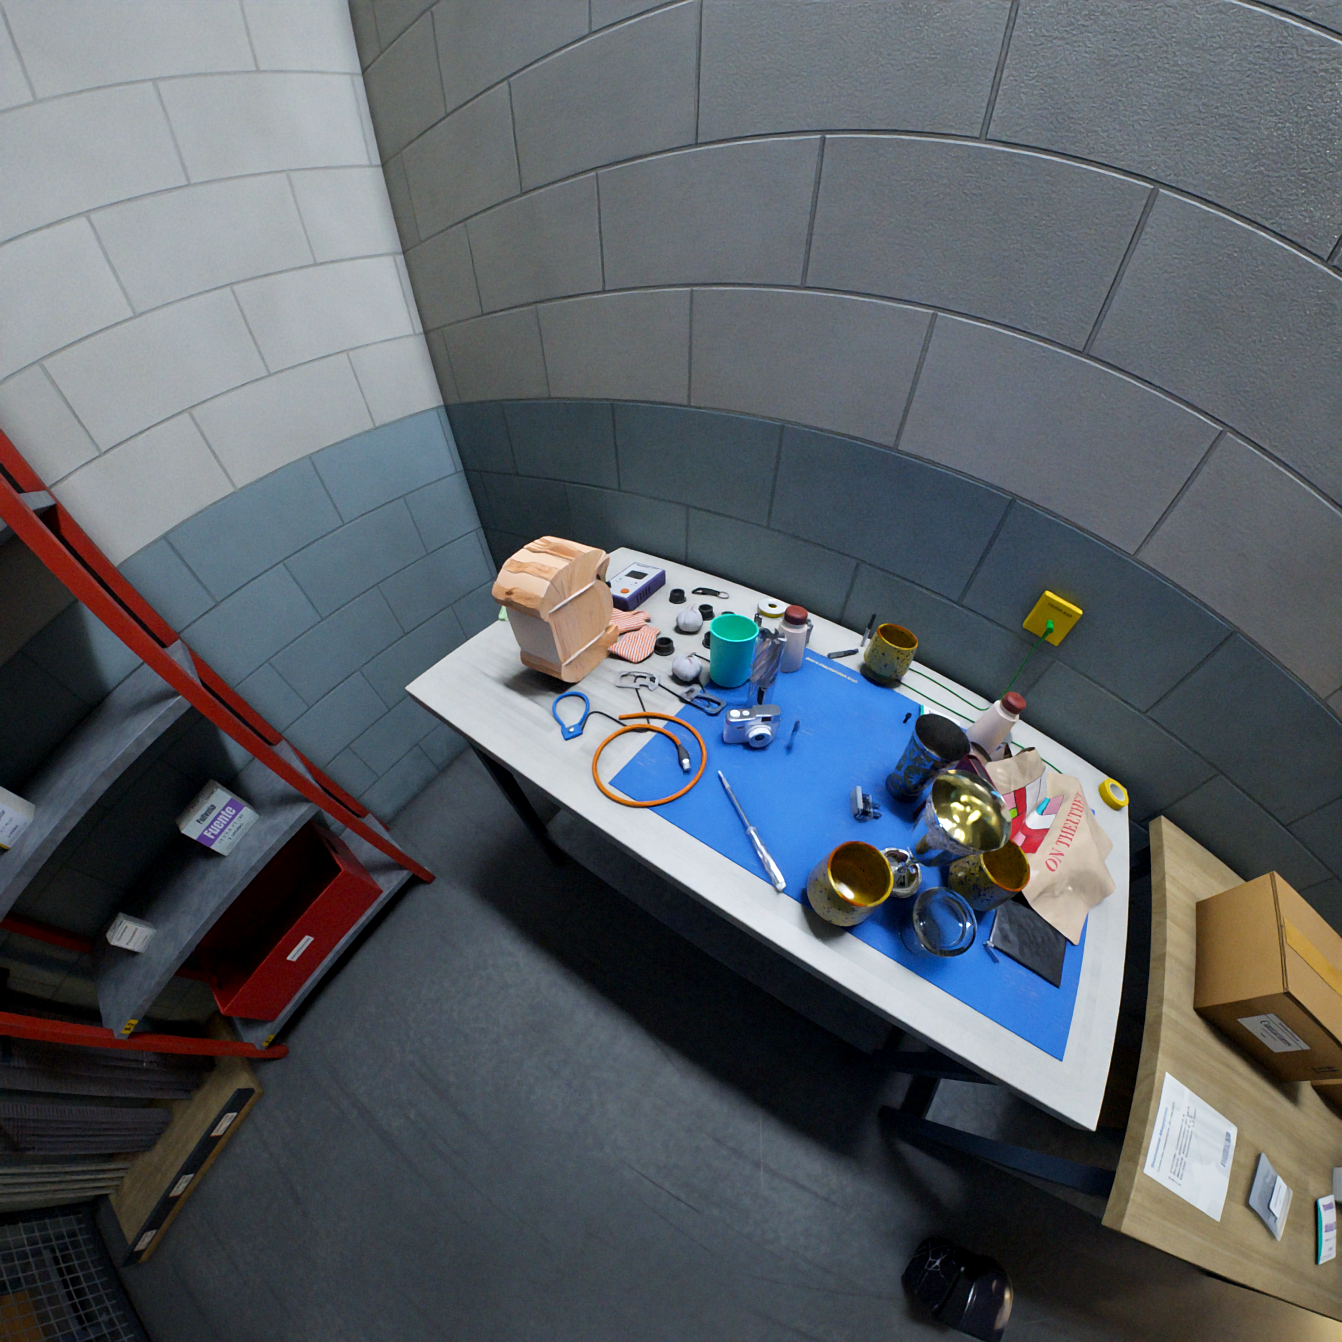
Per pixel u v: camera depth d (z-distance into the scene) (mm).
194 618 581
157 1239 541
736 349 452
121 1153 630
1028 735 644
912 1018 409
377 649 1071
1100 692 534
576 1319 718
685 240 333
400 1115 952
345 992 1115
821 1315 740
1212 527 279
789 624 601
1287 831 405
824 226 264
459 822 1463
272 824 770
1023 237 183
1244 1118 303
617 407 622
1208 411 201
